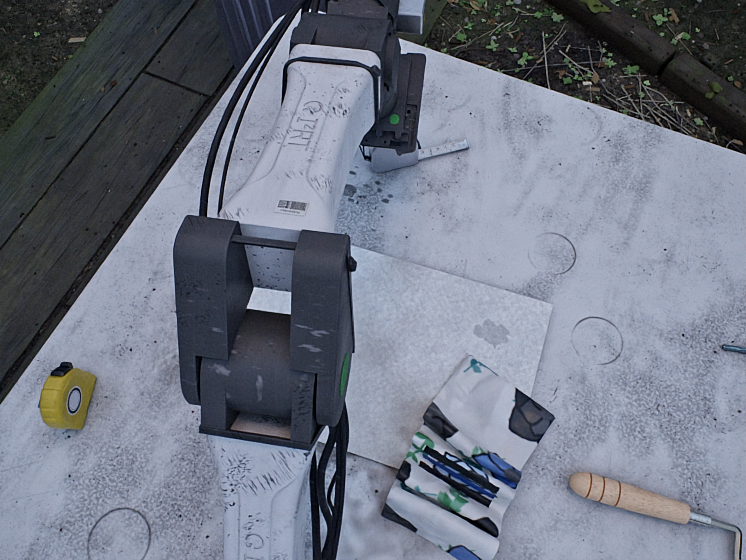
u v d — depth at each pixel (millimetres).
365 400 678
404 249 755
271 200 352
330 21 472
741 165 785
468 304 718
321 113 403
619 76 1772
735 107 1636
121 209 1657
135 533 637
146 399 692
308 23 470
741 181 776
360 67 436
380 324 712
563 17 1865
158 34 1898
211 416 370
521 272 737
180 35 1893
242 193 356
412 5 629
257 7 1339
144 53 1870
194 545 631
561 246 749
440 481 628
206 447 669
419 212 775
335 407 365
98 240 1621
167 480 657
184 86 1818
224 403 366
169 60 1855
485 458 615
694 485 637
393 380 686
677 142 802
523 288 729
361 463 657
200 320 345
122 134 1753
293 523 405
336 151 388
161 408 688
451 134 820
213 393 364
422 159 806
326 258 323
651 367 687
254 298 731
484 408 663
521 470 648
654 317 709
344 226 771
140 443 673
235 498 397
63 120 1781
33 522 646
